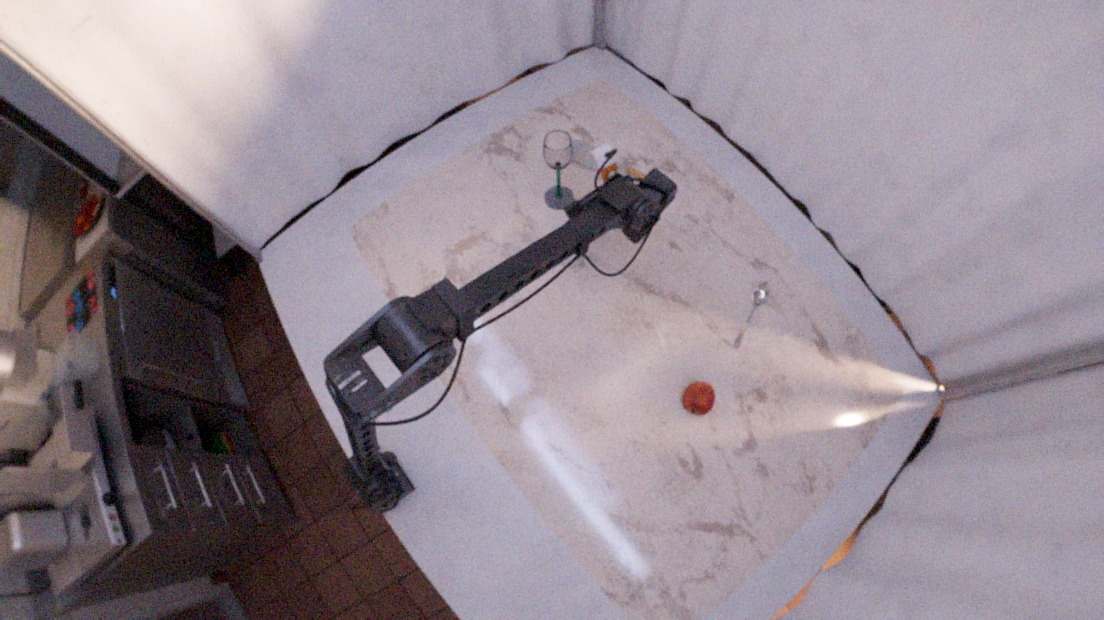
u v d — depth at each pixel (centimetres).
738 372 87.9
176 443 120.3
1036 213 42.5
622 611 72.8
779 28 69.9
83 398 70.4
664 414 85.9
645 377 88.6
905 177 66.8
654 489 81.0
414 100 103.0
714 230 99.2
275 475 161.5
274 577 145.5
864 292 92.6
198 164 71.9
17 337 64.1
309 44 69.8
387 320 43.3
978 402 68.4
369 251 101.2
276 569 146.9
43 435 75.6
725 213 100.7
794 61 74.0
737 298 93.3
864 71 59.9
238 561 146.0
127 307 110.8
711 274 95.5
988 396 65.8
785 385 86.2
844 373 86.1
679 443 83.8
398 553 150.7
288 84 75.4
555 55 119.0
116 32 39.3
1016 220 46.7
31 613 56.3
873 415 82.2
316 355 93.3
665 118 111.9
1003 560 35.0
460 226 102.1
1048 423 44.2
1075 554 25.5
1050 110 33.2
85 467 70.9
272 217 101.0
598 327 92.5
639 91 115.9
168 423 122.9
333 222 105.2
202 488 101.2
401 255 100.3
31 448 73.8
